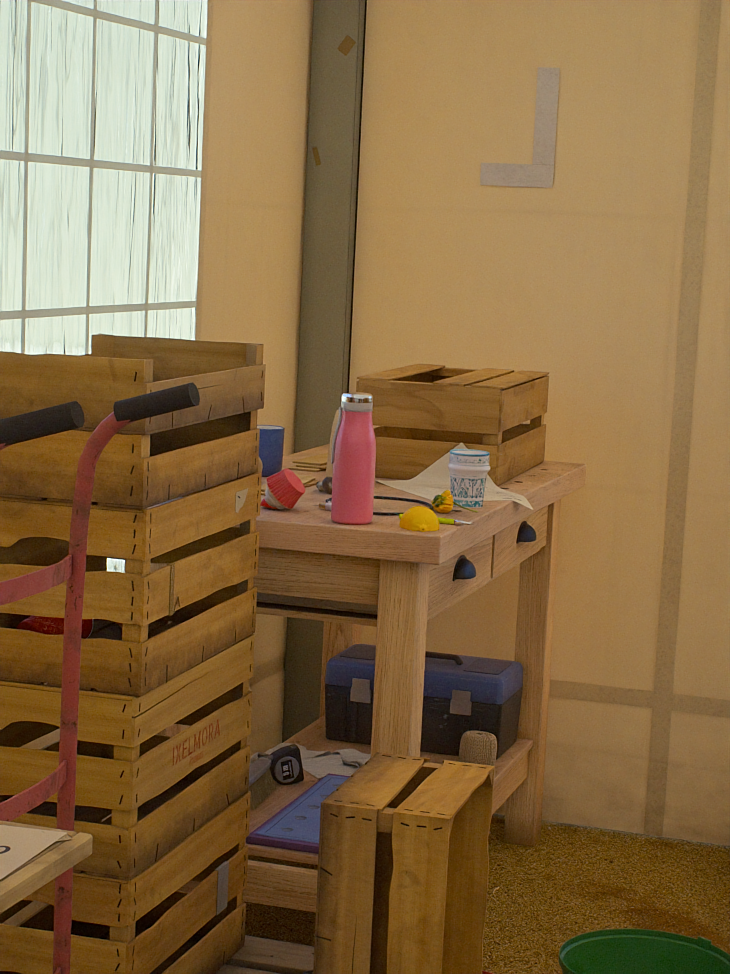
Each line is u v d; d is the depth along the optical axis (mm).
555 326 4514
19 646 2874
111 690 2843
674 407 4451
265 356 4488
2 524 2859
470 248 4558
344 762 4140
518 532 4084
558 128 4460
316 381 4642
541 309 4520
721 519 4451
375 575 3398
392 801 3128
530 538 4096
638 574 4524
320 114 4565
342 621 3477
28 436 2255
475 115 4518
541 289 4514
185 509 2944
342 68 4536
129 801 2848
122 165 3677
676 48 4360
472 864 3105
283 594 3454
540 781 4468
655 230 4419
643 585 4523
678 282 4418
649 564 4513
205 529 3035
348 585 3415
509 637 4634
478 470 3621
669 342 4440
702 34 4338
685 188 4390
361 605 3474
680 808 4554
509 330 4550
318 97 4562
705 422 4437
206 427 3279
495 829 4578
